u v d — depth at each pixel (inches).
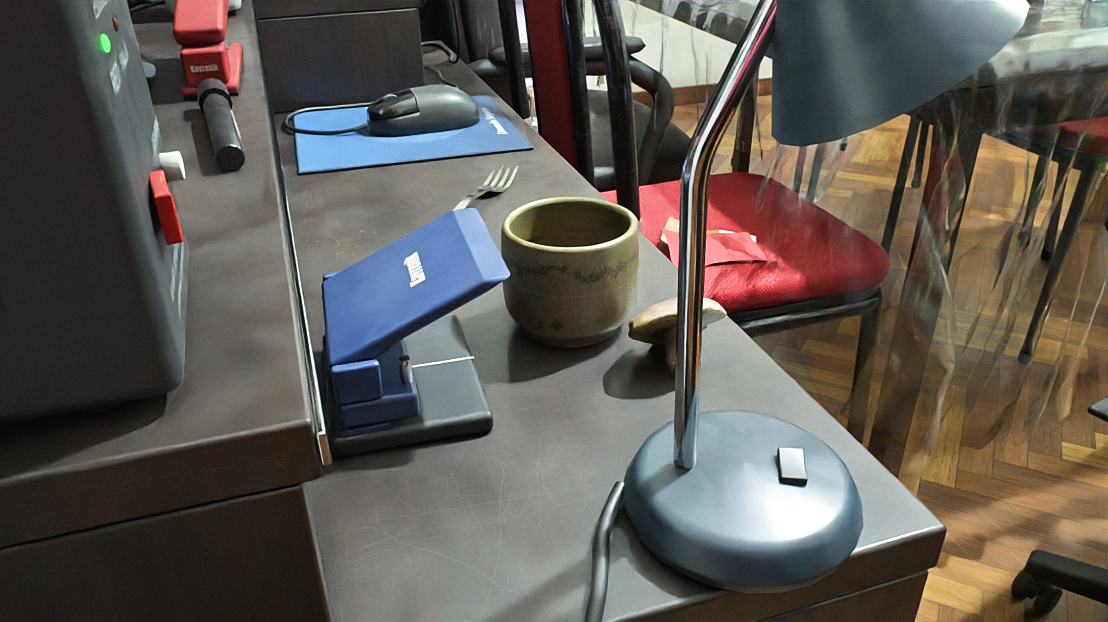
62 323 8.55
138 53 10.66
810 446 14.81
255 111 19.76
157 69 23.46
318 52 35.44
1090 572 44.51
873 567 14.14
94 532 9.13
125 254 8.44
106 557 9.30
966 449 60.20
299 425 9.31
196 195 15.20
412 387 16.09
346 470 15.81
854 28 9.63
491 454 16.15
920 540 14.21
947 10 9.41
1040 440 60.96
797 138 10.57
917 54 9.42
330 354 15.70
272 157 16.98
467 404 16.77
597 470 15.71
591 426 16.87
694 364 13.23
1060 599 48.47
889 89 9.55
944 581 49.75
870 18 9.54
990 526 53.58
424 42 47.86
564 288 18.19
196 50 20.20
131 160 8.56
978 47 9.34
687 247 12.25
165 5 32.31
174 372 9.26
